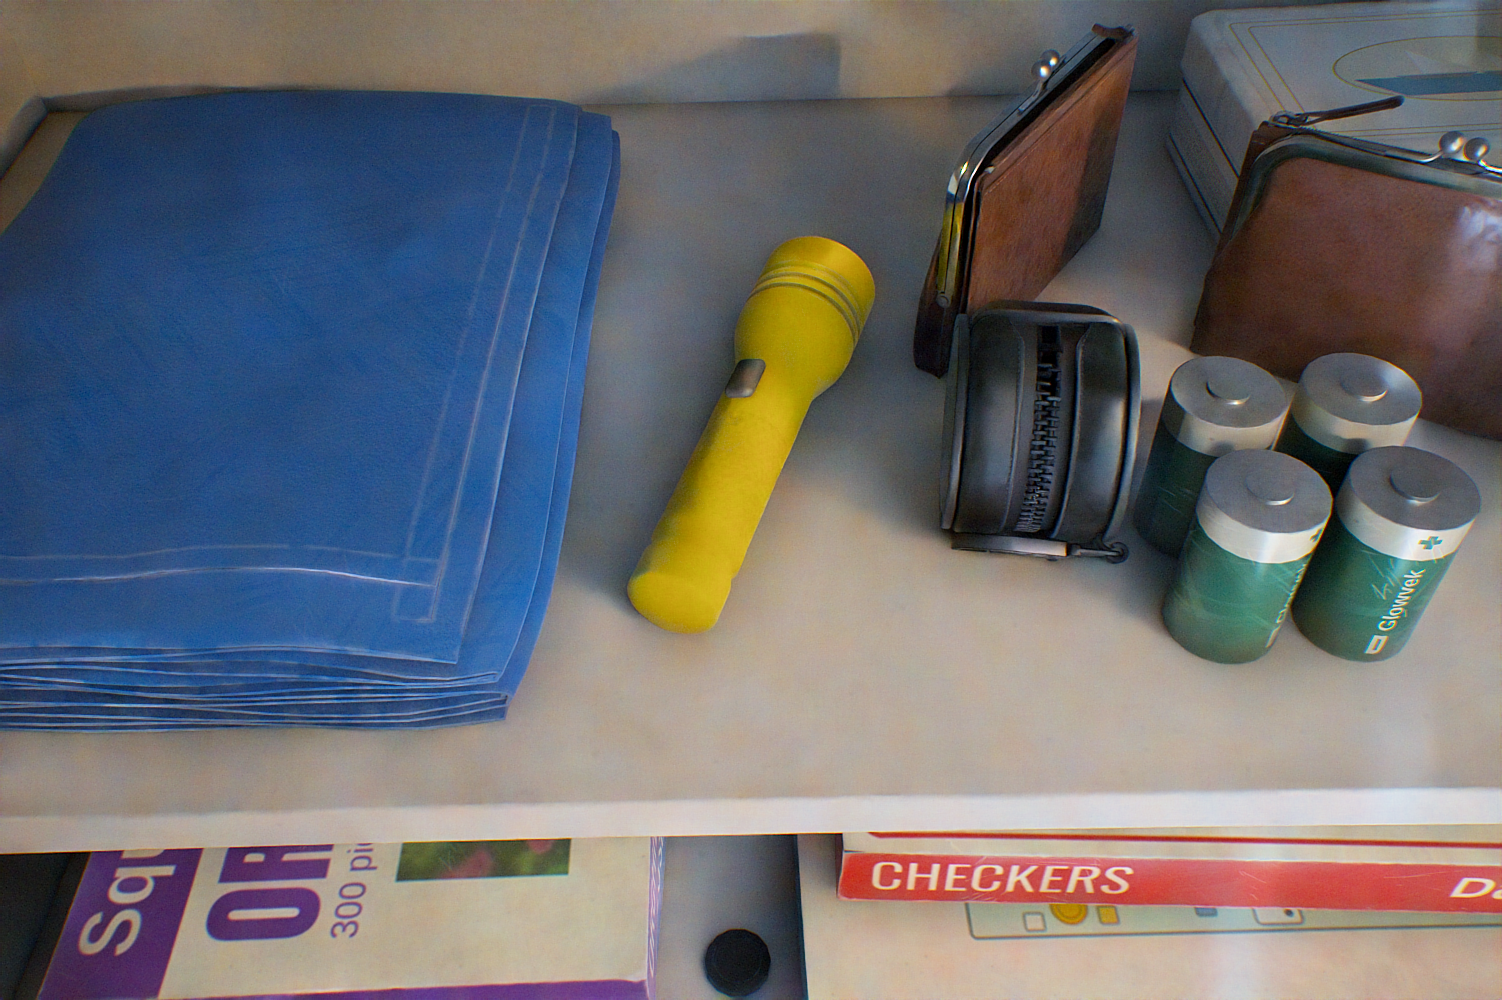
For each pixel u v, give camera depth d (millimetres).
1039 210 485
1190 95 574
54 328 463
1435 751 376
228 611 367
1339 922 557
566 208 522
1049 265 523
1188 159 579
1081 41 487
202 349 450
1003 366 386
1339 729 382
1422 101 515
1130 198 577
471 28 620
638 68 635
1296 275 458
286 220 503
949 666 400
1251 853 527
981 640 407
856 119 630
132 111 564
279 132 548
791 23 619
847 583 424
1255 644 392
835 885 572
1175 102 634
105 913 520
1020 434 387
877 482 457
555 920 514
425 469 405
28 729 388
